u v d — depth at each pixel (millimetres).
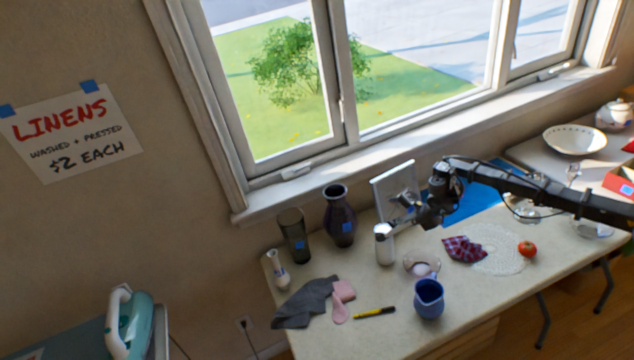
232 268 1386
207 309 1449
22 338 1179
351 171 1322
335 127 1370
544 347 1593
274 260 1135
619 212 689
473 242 1190
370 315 1082
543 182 794
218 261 1340
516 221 1277
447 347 1452
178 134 1031
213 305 1451
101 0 804
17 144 884
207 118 1032
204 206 1191
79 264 1121
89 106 903
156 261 1230
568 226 1217
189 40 992
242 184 1304
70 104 884
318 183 1299
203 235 1251
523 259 1143
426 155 1486
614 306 1683
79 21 808
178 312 1395
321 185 1291
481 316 1018
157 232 1172
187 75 949
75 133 922
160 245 1203
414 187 1326
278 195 1284
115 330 900
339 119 1358
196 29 1010
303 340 1056
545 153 1561
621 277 1793
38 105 859
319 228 1461
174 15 874
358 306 1115
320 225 1454
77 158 956
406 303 1093
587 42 1623
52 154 926
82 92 881
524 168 1549
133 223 1121
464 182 1501
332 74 1249
